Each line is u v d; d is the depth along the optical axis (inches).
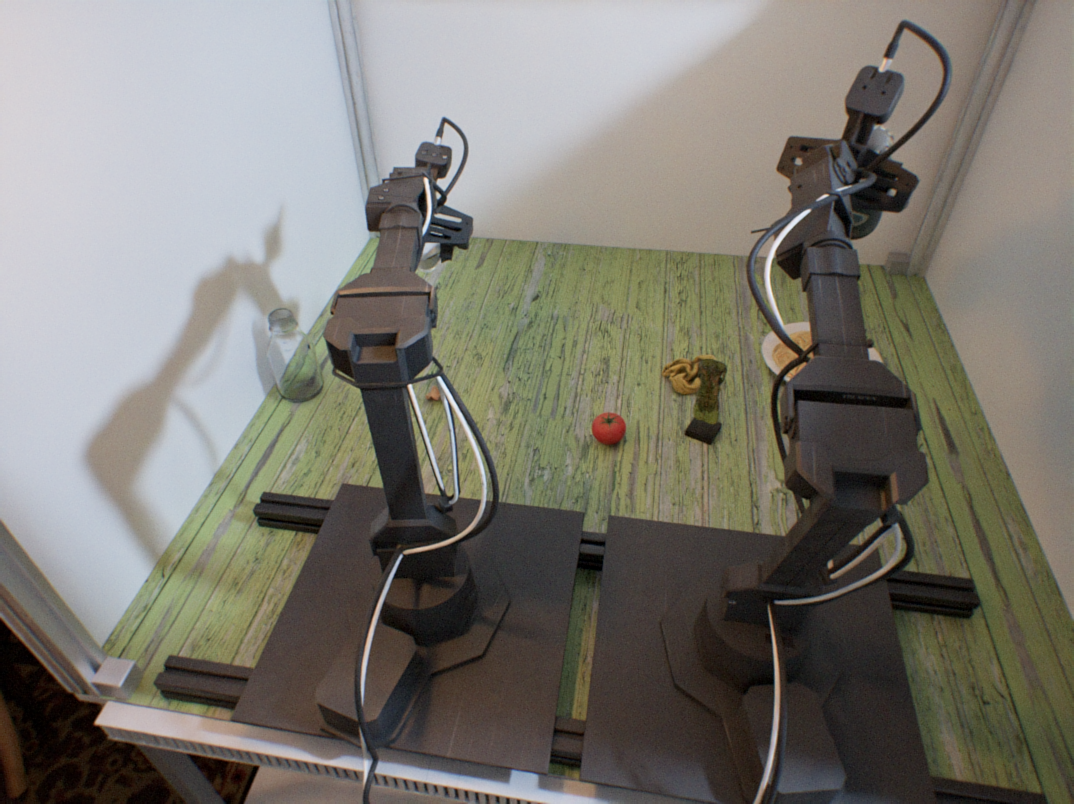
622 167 63.63
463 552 36.83
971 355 53.67
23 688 66.03
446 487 46.85
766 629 33.31
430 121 63.82
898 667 35.24
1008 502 45.03
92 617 37.93
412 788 34.57
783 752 27.29
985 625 38.84
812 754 30.23
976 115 55.03
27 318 31.99
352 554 40.84
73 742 68.45
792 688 32.36
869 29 53.54
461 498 43.74
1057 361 42.77
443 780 33.65
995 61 52.17
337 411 52.46
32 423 32.83
